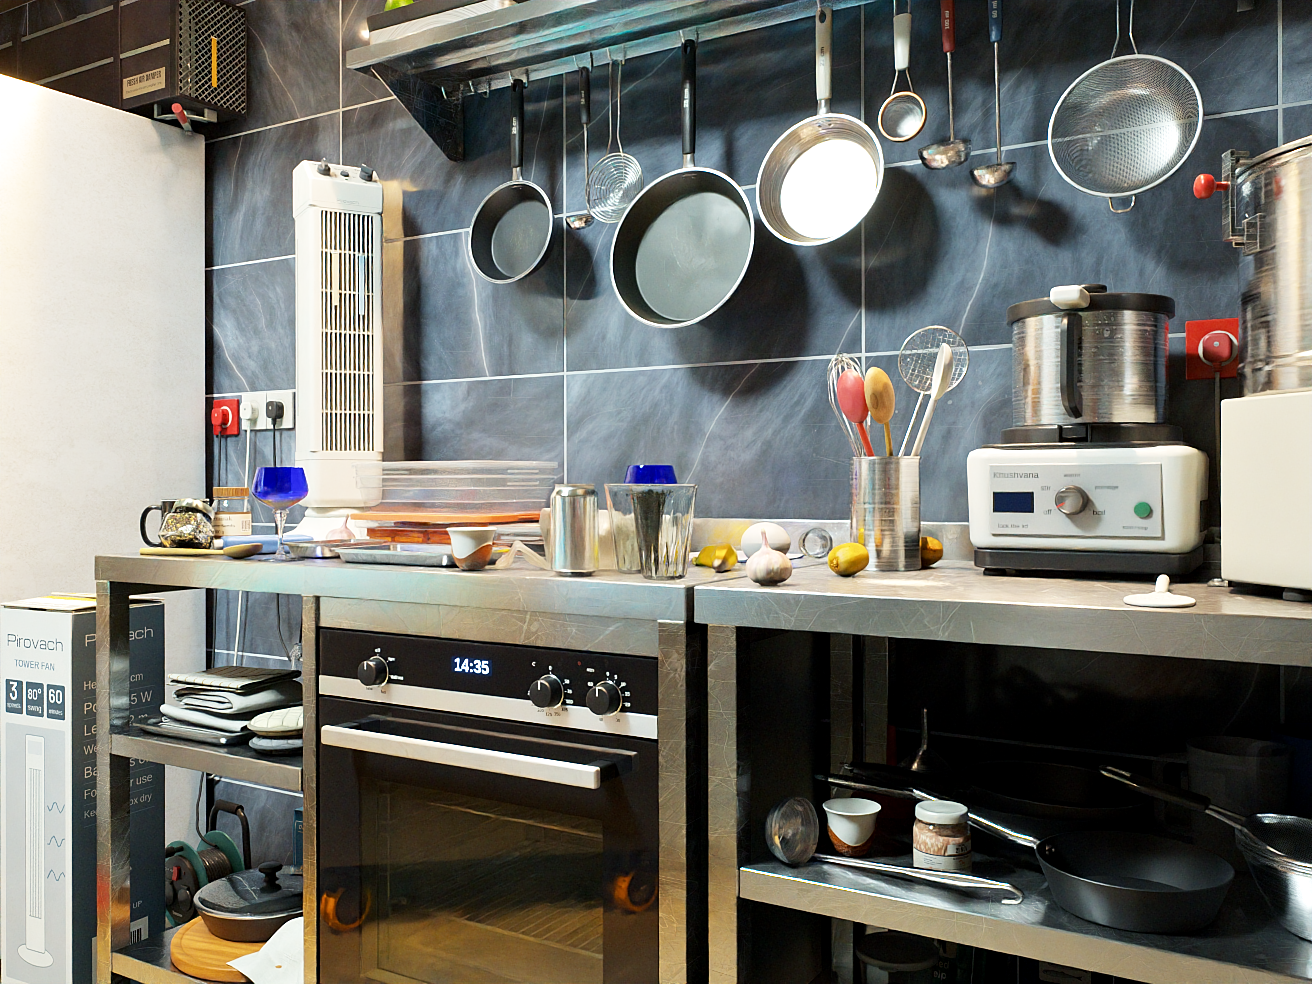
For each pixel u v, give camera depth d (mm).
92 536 2470
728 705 1372
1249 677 1597
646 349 2112
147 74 2567
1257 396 1231
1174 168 1532
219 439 2698
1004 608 1190
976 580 1444
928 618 1232
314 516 2259
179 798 2651
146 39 2569
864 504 1603
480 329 2318
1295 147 1202
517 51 2109
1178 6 1643
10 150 2322
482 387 2315
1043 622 1169
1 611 2101
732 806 1369
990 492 1496
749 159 2001
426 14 2056
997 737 1778
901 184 1858
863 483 1605
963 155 1698
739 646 1374
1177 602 1136
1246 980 1086
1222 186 1274
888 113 1869
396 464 2438
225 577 1830
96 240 2480
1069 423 1473
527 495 2256
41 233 2376
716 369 2035
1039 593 1279
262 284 2658
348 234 2300
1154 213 1660
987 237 1786
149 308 2589
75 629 2020
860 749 1884
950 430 1816
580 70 2087
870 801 1438
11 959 2088
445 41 2013
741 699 1378
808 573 1560
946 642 1820
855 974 1862
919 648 1843
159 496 2609
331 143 2539
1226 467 1271
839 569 1498
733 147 2018
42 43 2780
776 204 1882
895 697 1842
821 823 1541
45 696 2044
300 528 2259
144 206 2579
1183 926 1161
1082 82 1712
